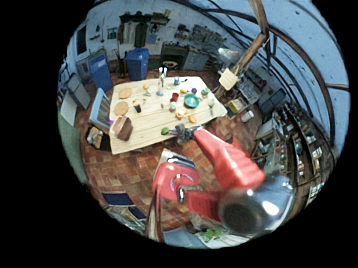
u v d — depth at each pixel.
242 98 3.387
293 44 0.317
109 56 0.809
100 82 0.583
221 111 1.127
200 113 0.932
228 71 1.216
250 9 0.412
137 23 0.776
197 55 2.547
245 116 2.368
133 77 1.405
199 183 0.822
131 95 0.618
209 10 1.070
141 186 0.386
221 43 2.879
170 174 0.337
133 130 0.450
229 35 2.767
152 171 0.674
